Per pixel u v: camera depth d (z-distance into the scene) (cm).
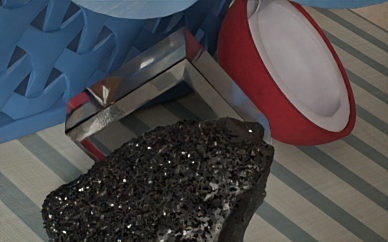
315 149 33.7
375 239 29.8
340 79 34.7
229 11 32.3
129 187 22.4
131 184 22.4
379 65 41.8
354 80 39.7
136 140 23.7
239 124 23.0
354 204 31.2
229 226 21.1
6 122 28.3
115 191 22.7
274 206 29.8
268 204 29.8
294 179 31.5
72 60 29.2
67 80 29.7
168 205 21.1
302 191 31.0
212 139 21.9
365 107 37.8
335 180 32.2
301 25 34.8
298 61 35.4
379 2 11.8
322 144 34.2
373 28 45.5
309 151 33.5
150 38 32.0
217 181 21.0
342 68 35.2
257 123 23.4
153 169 22.3
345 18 45.7
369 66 41.4
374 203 31.6
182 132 22.8
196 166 21.5
